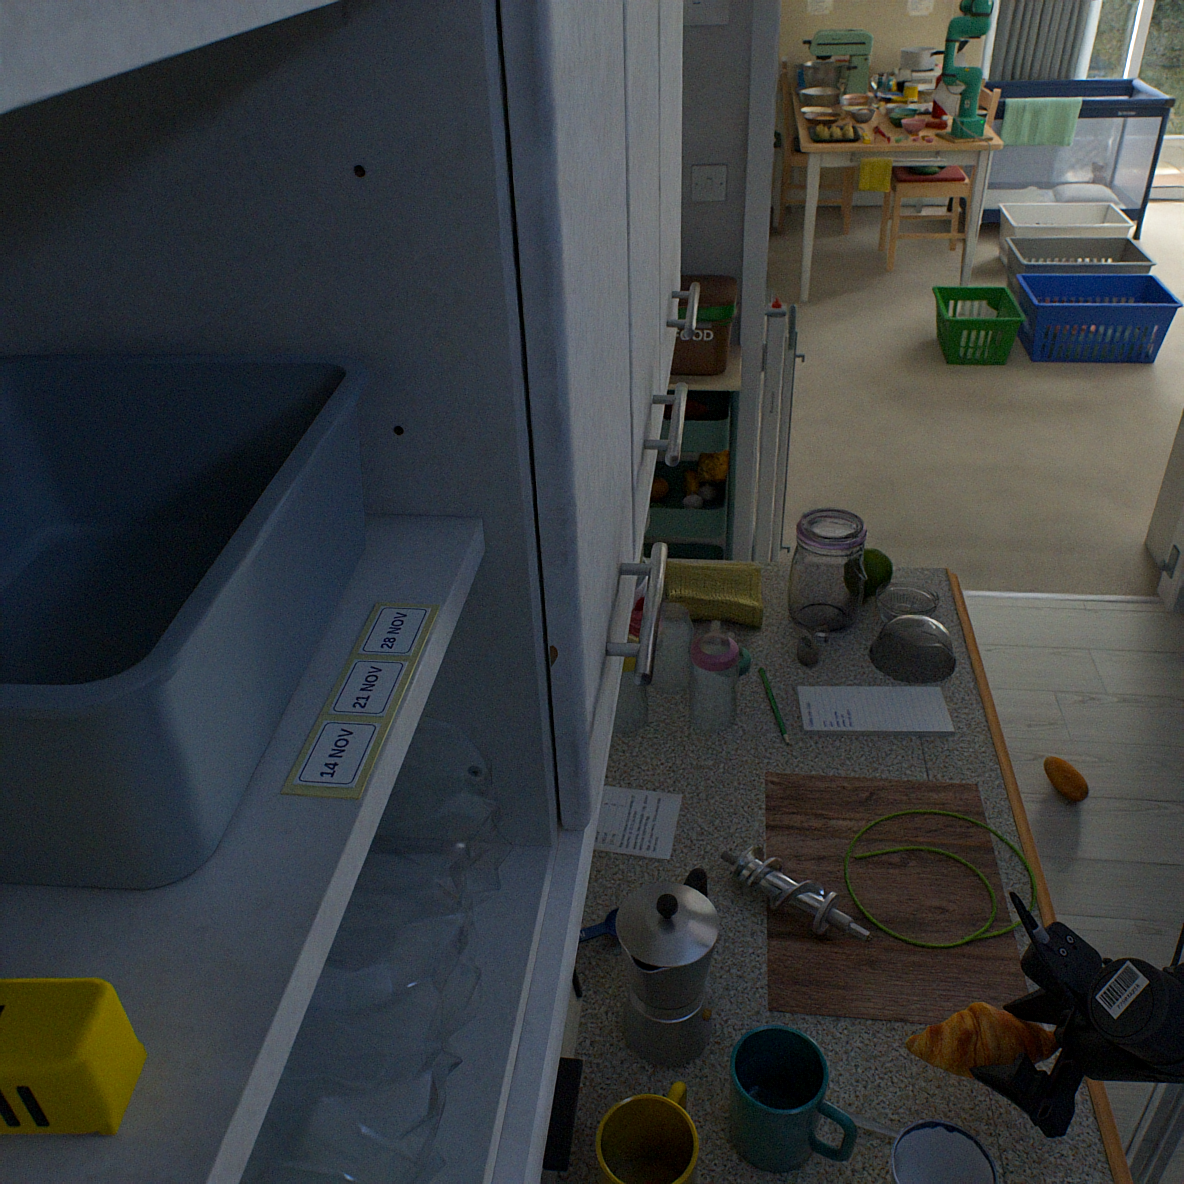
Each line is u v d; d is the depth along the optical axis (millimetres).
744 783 1319
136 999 293
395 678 403
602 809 1291
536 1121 513
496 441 484
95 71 191
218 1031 284
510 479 494
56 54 180
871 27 6309
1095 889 2293
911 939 1118
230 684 331
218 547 484
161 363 455
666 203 1107
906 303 5339
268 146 423
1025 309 4730
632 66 718
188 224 445
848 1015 1048
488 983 553
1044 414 4231
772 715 1422
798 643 1508
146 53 207
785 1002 1062
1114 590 3212
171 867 317
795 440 4122
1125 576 3271
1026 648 2994
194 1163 254
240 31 245
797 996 1067
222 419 465
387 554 481
